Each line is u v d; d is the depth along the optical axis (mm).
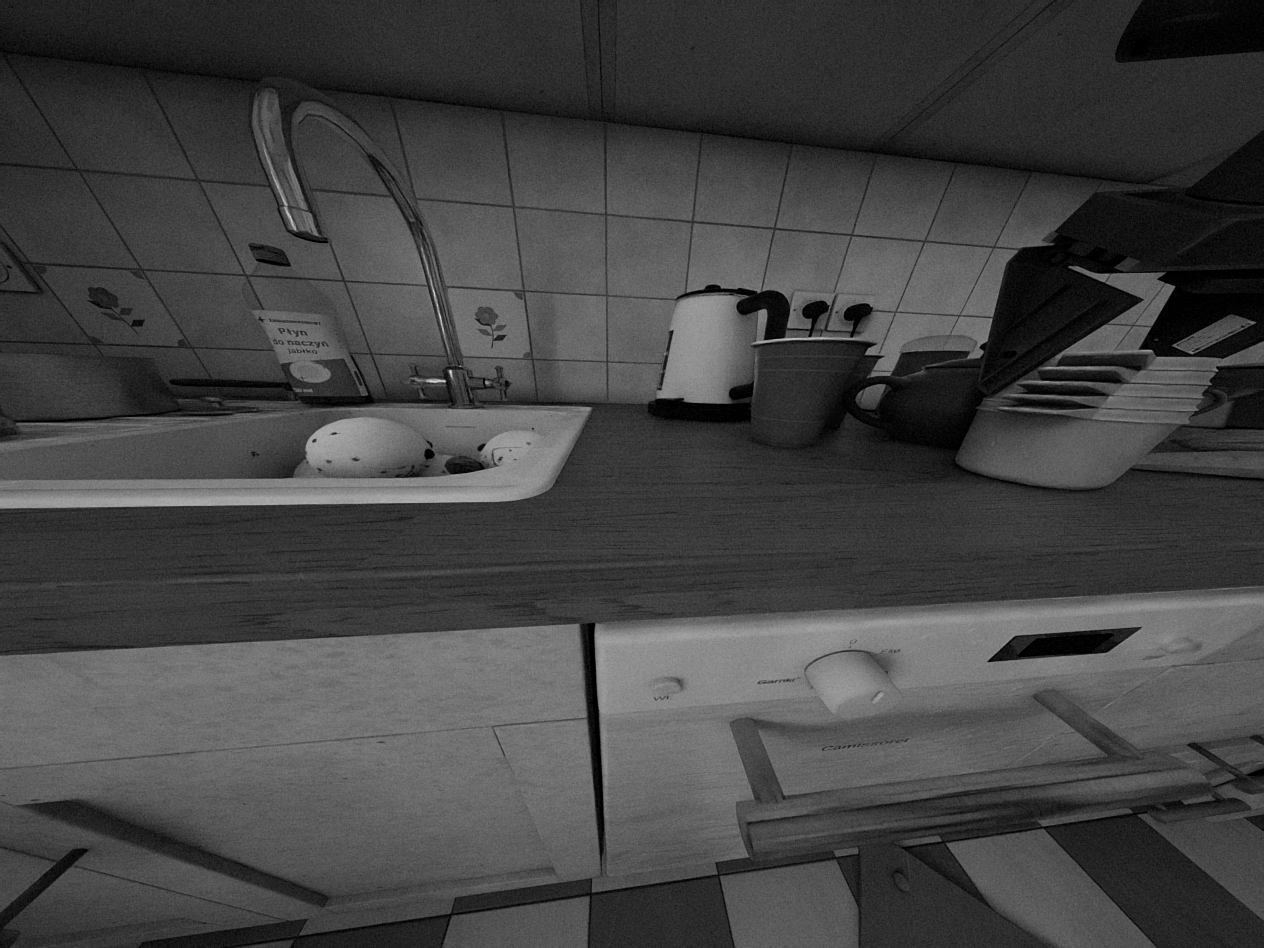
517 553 103
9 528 109
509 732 183
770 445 281
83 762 158
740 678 165
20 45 357
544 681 159
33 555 94
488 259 504
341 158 432
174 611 90
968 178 510
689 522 128
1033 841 508
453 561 97
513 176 458
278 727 157
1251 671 249
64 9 318
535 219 484
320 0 304
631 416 449
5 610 85
